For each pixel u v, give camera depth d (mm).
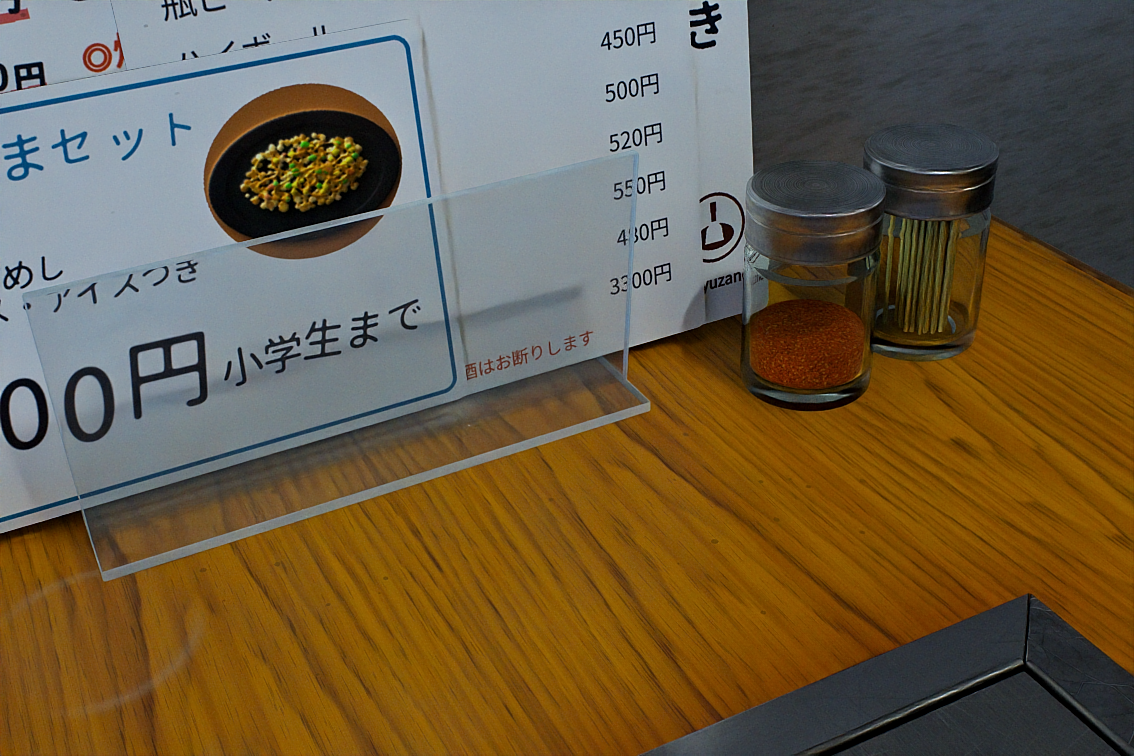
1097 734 384
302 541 476
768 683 408
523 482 500
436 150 501
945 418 523
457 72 494
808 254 494
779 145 624
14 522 480
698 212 561
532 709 403
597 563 459
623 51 520
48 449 476
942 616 429
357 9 470
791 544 463
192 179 465
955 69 650
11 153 437
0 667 428
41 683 421
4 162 437
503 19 495
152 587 458
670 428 525
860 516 474
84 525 489
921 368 555
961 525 467
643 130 536
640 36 521
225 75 458
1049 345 566
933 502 479
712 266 575
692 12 529
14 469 473
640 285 561
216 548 474
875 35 619
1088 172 724
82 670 425
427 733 396
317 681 417
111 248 461
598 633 429
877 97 636
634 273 558
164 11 443
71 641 437
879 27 618
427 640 430
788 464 502
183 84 453
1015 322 583
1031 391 537
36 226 448
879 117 643
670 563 457
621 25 516
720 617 433
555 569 457
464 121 502
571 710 402
